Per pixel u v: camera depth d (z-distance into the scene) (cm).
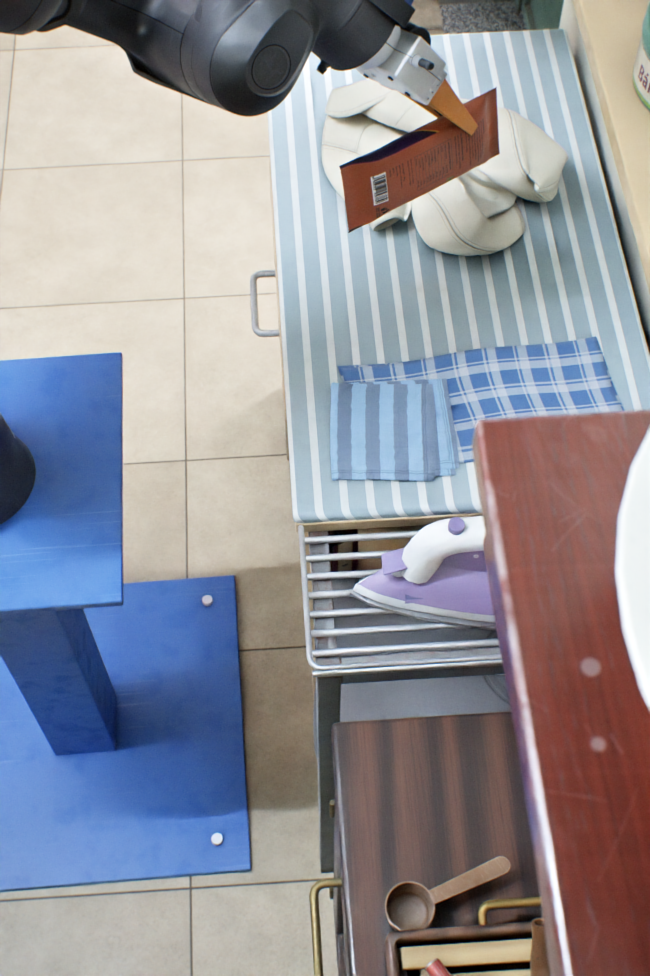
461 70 174.2
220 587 222.8
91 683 186.5
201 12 104.1
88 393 149.1
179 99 290.7
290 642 218.5
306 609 131.2
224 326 255.4
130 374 249.3
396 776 121.5
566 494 54.4
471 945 109.3
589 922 45.0
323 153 165.3
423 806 120.0
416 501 137.8
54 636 168.2
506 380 146.0
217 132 284.9
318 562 137.4
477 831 118.7
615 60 105.3
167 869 196.9
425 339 149.6
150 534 230.1
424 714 182.3
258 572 225.7
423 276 154.7
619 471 55.0
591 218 159.5
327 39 109.4
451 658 128.1
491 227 152.8
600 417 56.5
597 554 52.9
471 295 153.0
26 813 201.8
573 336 149.5
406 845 118.0
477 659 128.1
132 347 252.8
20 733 208.9
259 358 251.0
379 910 114.9
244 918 194.1
